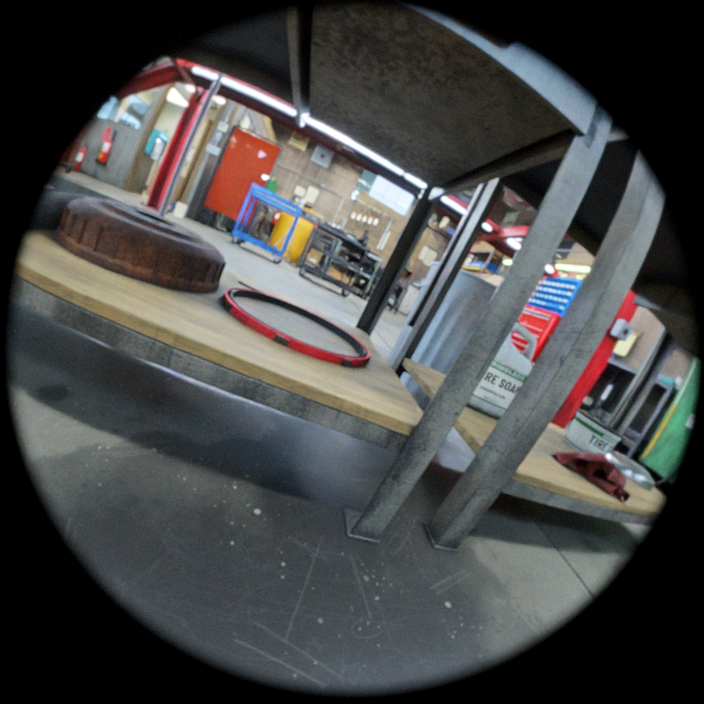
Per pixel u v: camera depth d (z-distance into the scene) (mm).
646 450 2332
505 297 384
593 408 3563
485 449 524
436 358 1237
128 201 3430
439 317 1224
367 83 464
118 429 440
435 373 1025
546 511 883
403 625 359
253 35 566
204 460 477
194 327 385
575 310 458
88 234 402
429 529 565
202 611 274
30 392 392
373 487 625
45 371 451
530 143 415
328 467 618
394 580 426
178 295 469
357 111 575
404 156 685
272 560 373
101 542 280
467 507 511
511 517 757
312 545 424
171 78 3067
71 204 414
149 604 250
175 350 352
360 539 473
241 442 563
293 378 386
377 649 314
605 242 443
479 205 917
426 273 9490
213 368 366
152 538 320
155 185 3758
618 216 430
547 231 364
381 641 326
